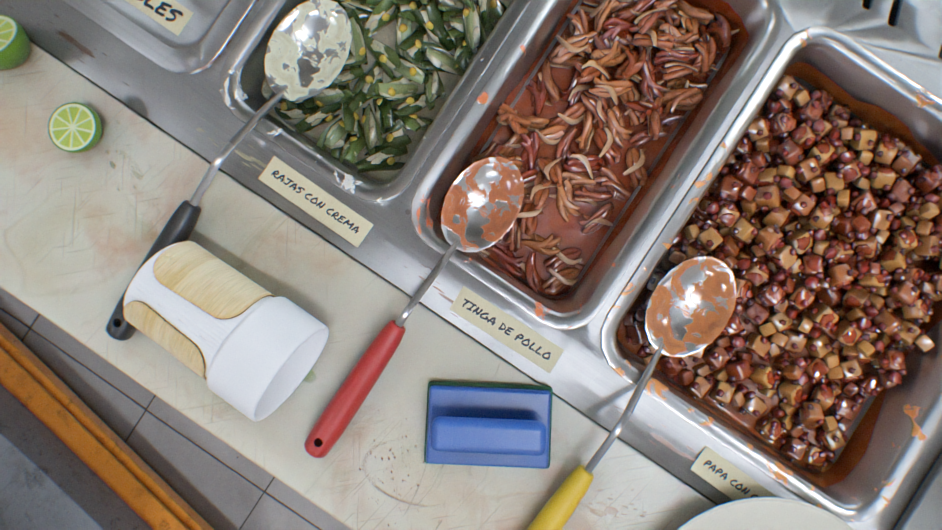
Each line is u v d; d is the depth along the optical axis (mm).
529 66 530
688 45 539
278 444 482
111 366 1396
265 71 494
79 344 1397
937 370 498
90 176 489
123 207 488
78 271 486
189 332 413
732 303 488
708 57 531
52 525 1136
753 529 473
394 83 532
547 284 536
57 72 491
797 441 530
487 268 488
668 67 534
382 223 489
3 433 1148
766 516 468
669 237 487
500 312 486
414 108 531
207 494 1387
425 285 466
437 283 488
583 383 486
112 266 486
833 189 517
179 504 1258
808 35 493
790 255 516
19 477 1139
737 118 490
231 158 490
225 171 490
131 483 1239
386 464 482
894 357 514
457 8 527
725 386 531
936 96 495
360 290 487
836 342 536
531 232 535
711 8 538
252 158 490
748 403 530
